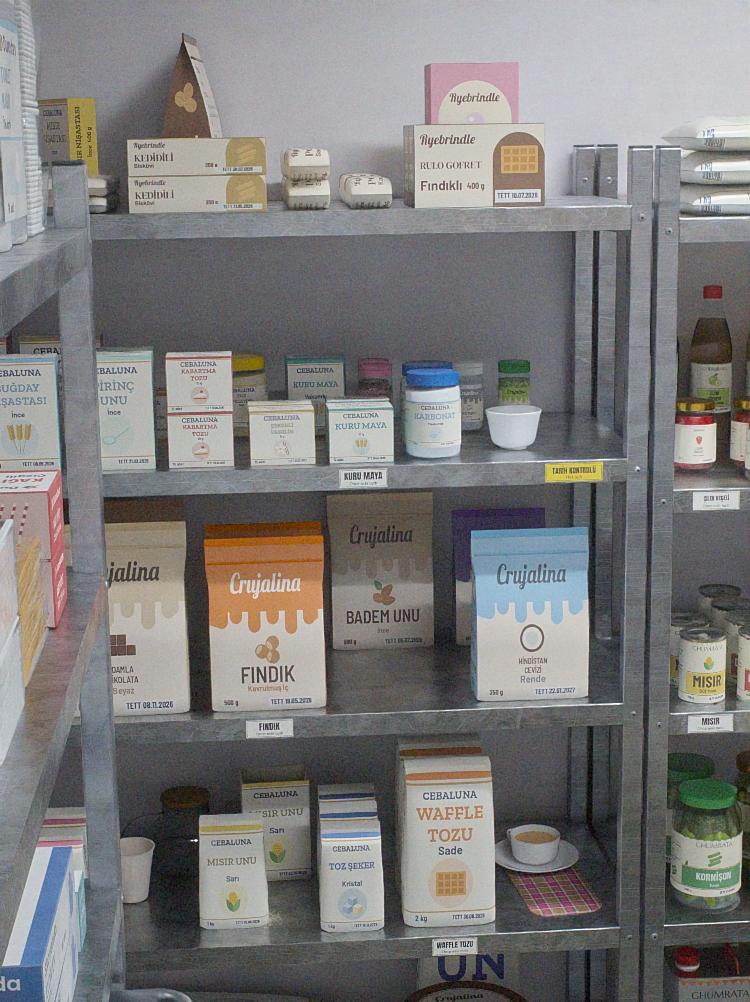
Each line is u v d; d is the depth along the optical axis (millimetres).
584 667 2653
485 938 2702
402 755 2789
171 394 2514
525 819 3161
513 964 3046
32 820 1126
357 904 2703
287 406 2566
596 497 3000
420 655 2897
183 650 2598
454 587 2945
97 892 1790
